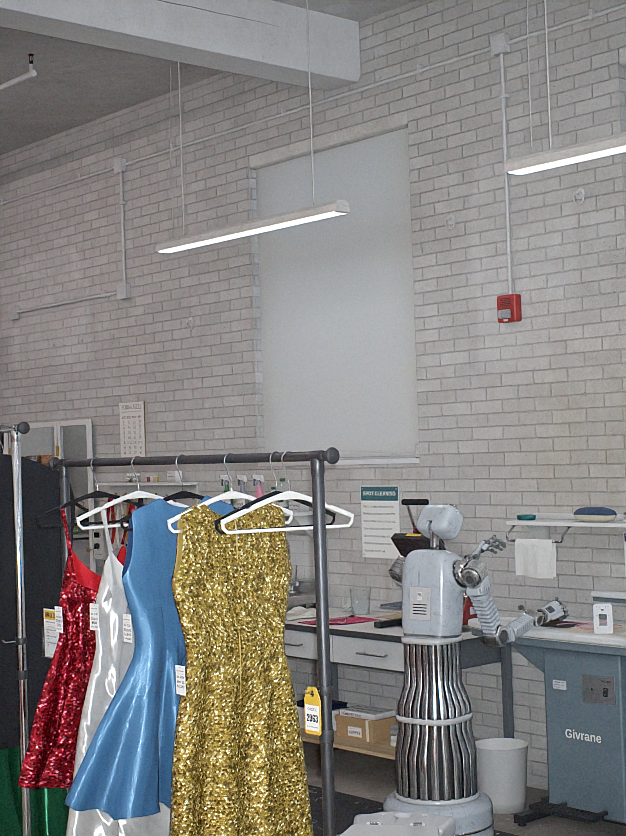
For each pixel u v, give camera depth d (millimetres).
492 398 7138
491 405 7144
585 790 6033
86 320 10058
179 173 9181
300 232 8336
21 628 4525
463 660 6824
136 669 3712
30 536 4649
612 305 6568
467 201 7257
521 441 6995
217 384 8889
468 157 7249
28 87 9017
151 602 3741
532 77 6922
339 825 6357
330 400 8147
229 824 3599
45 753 4048
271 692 3733
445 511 5918
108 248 9832
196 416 9062
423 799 5740
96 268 9952
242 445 8700
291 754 3758
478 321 7206
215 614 3619
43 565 4673
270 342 8558
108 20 6734
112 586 3932
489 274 7146
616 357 6554
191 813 3517
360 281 7945
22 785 3989
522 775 6509
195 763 3538
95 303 9966
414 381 7626
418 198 7525
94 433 9991
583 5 6681
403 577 5940
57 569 4700
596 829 6169
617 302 6547
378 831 4742
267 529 3457
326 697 3399
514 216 7017
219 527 3639
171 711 3767
